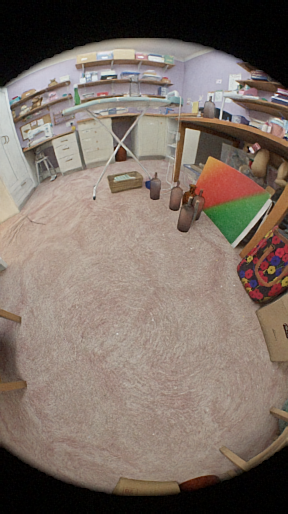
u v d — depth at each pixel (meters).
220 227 0.859
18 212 1.138
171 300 0.604
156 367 0.445
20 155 0.914
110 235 0.832
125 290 0.632
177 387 0.391
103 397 0.363
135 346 0.494
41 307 0.566
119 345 0.495
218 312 0.562
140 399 0.365
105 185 1.276
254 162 0.402
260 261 0.469
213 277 0.666
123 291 0.630
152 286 0.644
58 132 1.249
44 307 0.568
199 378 0.404
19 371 0.353
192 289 0.632
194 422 0.281
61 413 0.281
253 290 0.550
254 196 0.551
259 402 0.260
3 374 0.307
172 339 0.508
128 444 0.221
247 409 0.258
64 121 1.116
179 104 0.503
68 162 1.507
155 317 0.563
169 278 0.666
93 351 0.475
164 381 0.409
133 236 0.824
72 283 0.649
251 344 0.454
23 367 0.373
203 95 0.753
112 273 0.682
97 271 0.689
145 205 1.019
